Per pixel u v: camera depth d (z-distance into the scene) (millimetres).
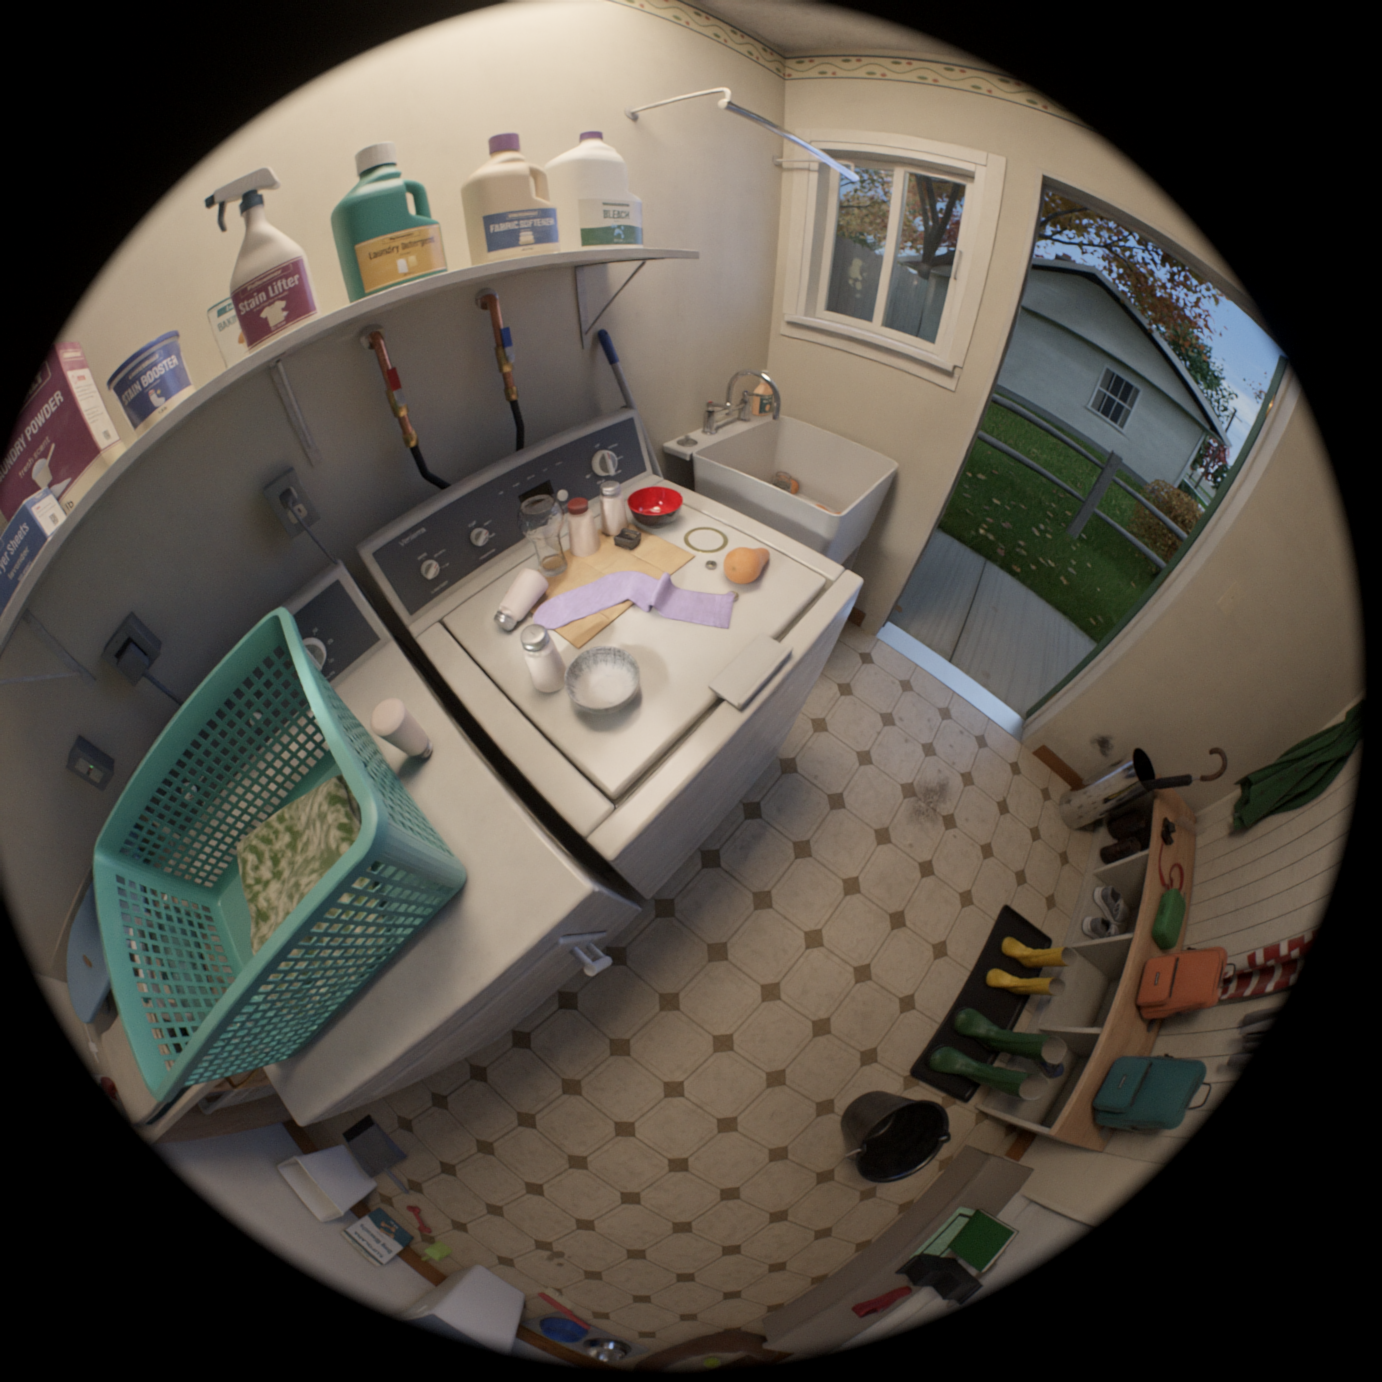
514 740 559
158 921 205
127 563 260
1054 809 1283
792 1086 835
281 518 481
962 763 1453
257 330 197
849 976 1043
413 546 632
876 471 1265
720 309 946
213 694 320
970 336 715
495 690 607
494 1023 573
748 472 1430
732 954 1119
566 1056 914
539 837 483
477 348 600
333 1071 258
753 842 1332
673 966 1101
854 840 1314
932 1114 572
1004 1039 684
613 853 474
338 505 592
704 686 605
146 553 290
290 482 460
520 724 573
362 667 637
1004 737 1507
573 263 461
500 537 755
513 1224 451
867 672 1721
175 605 381
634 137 360
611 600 696
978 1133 555
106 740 286
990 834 1268
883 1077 807
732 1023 984
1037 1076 475
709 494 1216
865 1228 389
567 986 1056
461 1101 766
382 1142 577
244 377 237
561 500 811
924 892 1178
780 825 1362
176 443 256
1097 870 989
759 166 555
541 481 763
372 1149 541
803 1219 475
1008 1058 725
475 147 241
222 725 342
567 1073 877
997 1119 568
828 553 1087
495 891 440
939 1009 919
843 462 1335
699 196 582
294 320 223
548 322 662
